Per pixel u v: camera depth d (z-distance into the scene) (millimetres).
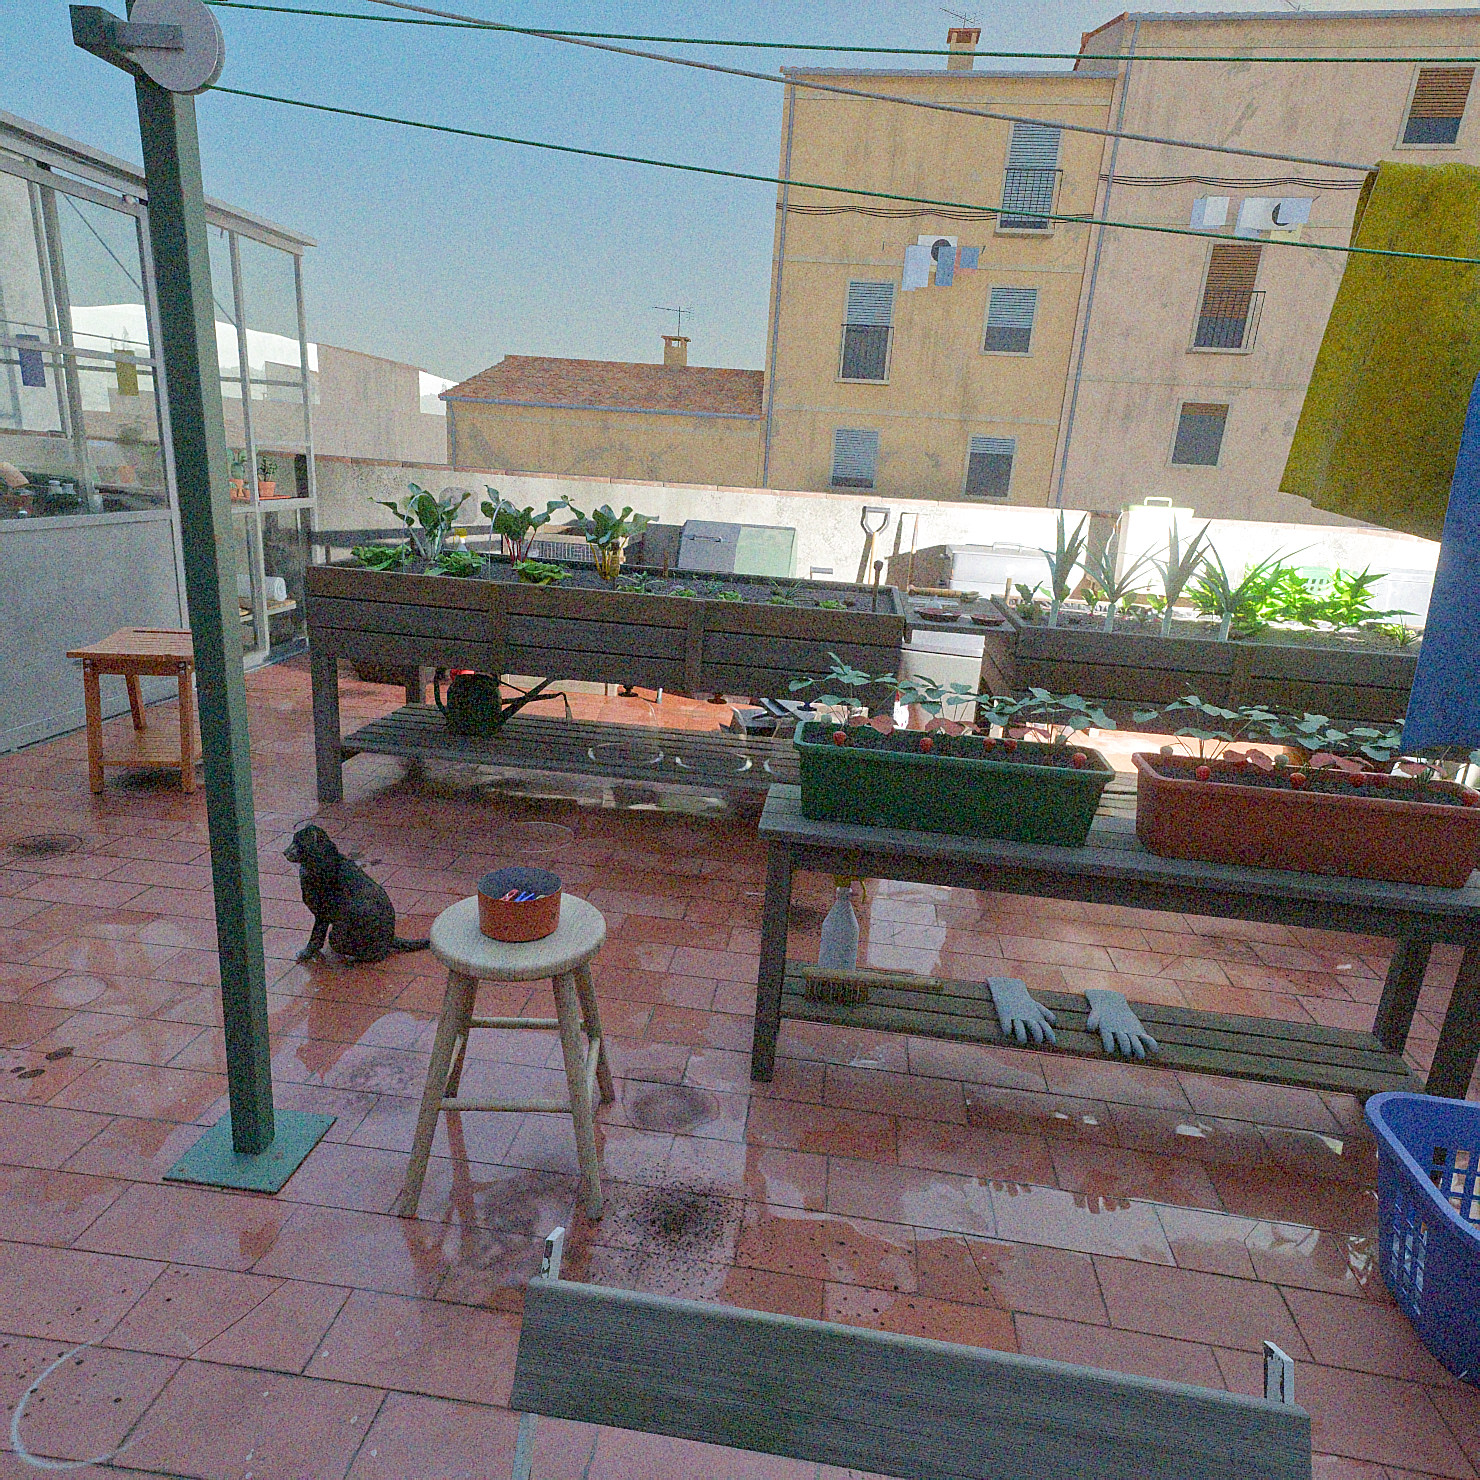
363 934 2380
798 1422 520
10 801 3277
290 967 2393
